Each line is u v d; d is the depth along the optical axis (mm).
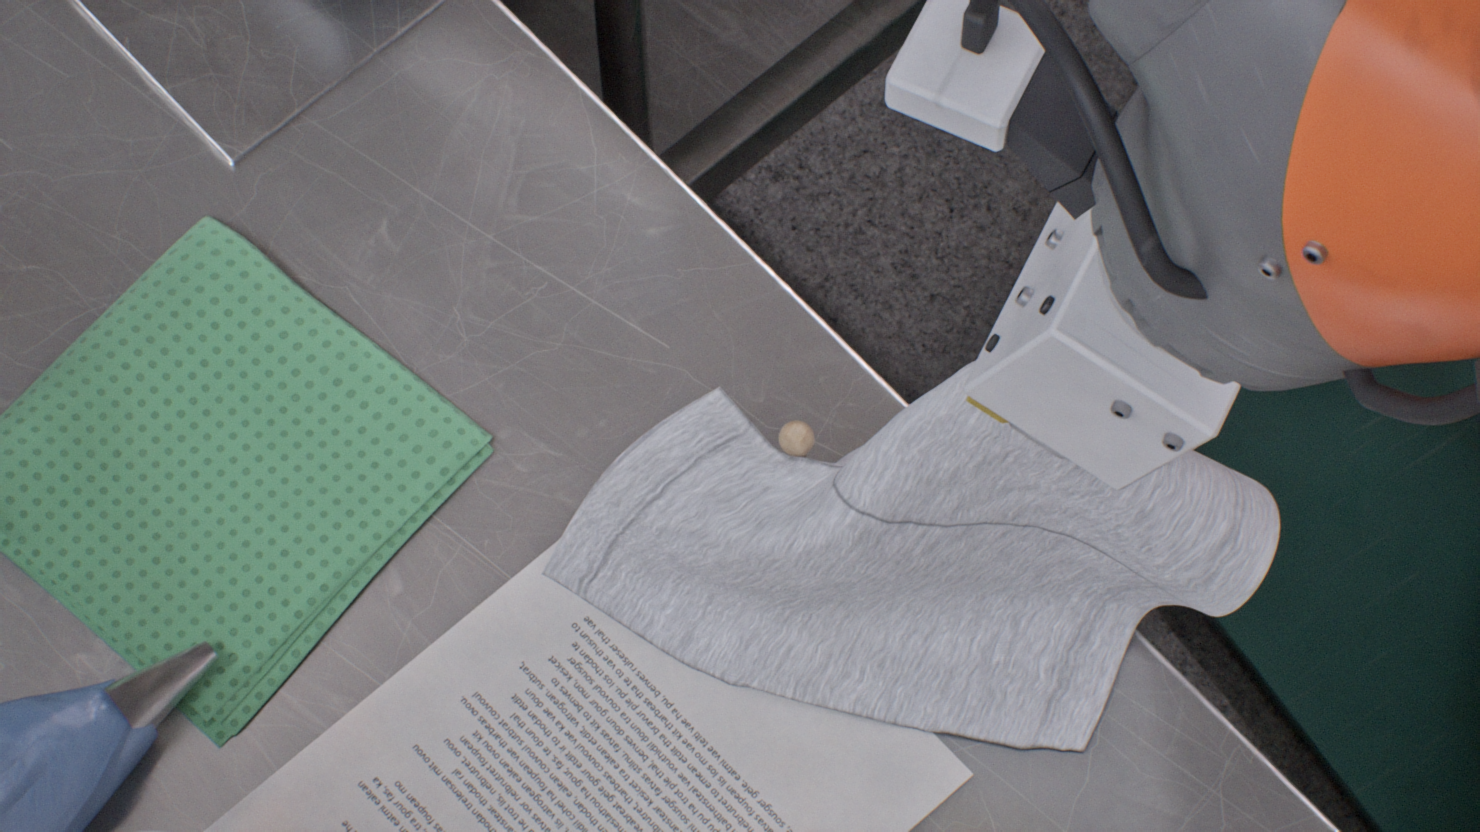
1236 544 1353
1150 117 1089
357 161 1580
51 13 1609
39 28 1606
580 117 1586
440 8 1607
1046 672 1484
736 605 1480
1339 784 2370
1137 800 1468
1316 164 1004
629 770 1475
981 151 2551
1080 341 1169
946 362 2492
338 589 1502
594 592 1496
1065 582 1461
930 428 1341
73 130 1587
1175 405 1174
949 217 2532
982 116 1136
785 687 1483
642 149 1580
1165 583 1387
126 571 1505
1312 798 2373
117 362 1530
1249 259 1046
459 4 1608
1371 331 1045
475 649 1495
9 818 1423
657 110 2310
